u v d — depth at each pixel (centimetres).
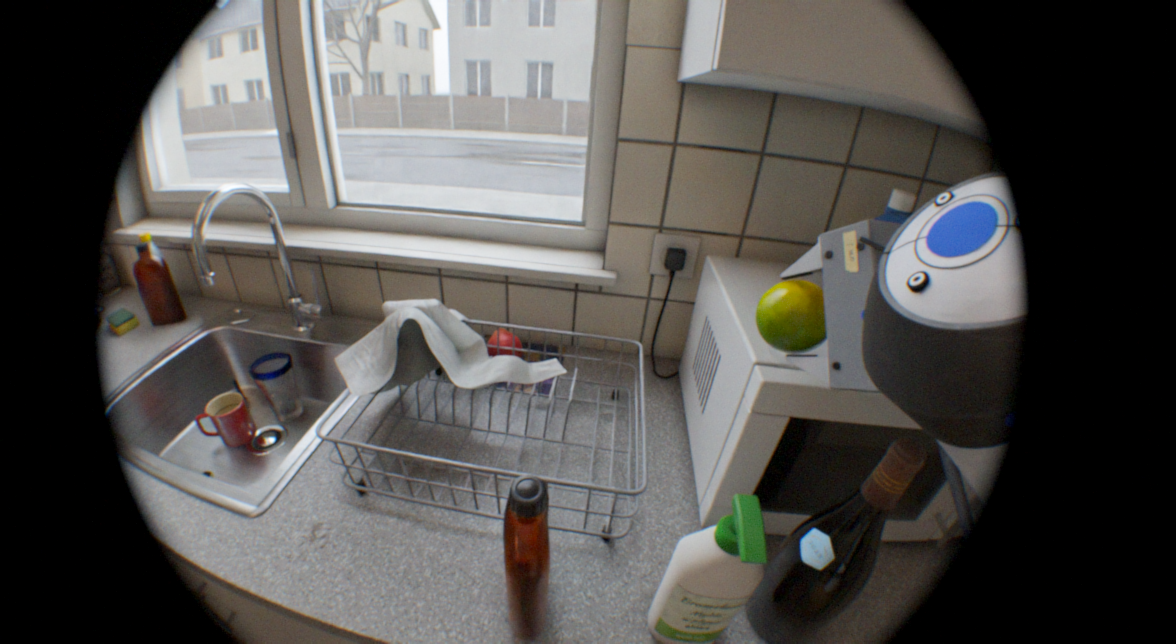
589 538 51.5
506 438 66.0
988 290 8.9
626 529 50.3
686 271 77.2
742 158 66.7
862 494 31.2
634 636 41.0
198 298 100.8
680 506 56.2
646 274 79.8
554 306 86.6
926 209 12.5
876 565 47.2
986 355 8.7
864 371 26.3
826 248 29.4
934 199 12.6
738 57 33.2
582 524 53.2
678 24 58.6
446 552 48.6
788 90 50.6
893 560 47.5
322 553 46.6
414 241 89.5
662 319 84.1
